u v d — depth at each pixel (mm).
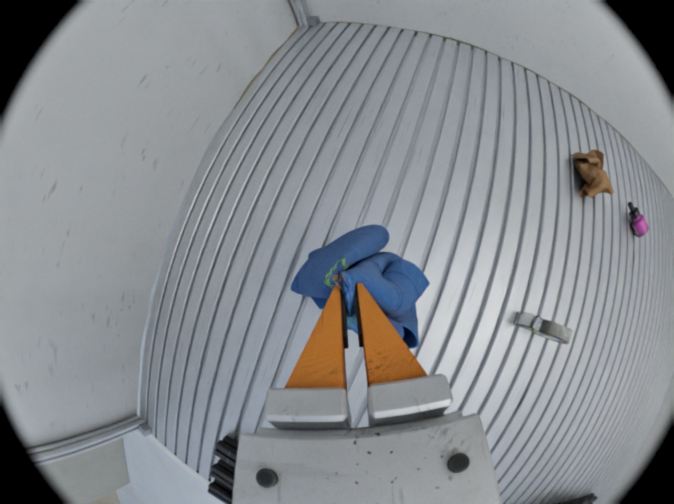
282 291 404
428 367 343
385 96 419
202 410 393
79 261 247
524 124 362
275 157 435
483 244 353
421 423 65
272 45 473
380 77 426
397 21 425
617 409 224
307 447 54
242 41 379
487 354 333
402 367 78
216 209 441
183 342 418
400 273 204
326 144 420
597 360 273
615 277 286
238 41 370
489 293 342
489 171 365
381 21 442
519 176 354
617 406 226
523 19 237
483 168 368
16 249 108
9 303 93
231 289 412
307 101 446
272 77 475
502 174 360
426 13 367
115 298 349
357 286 122
